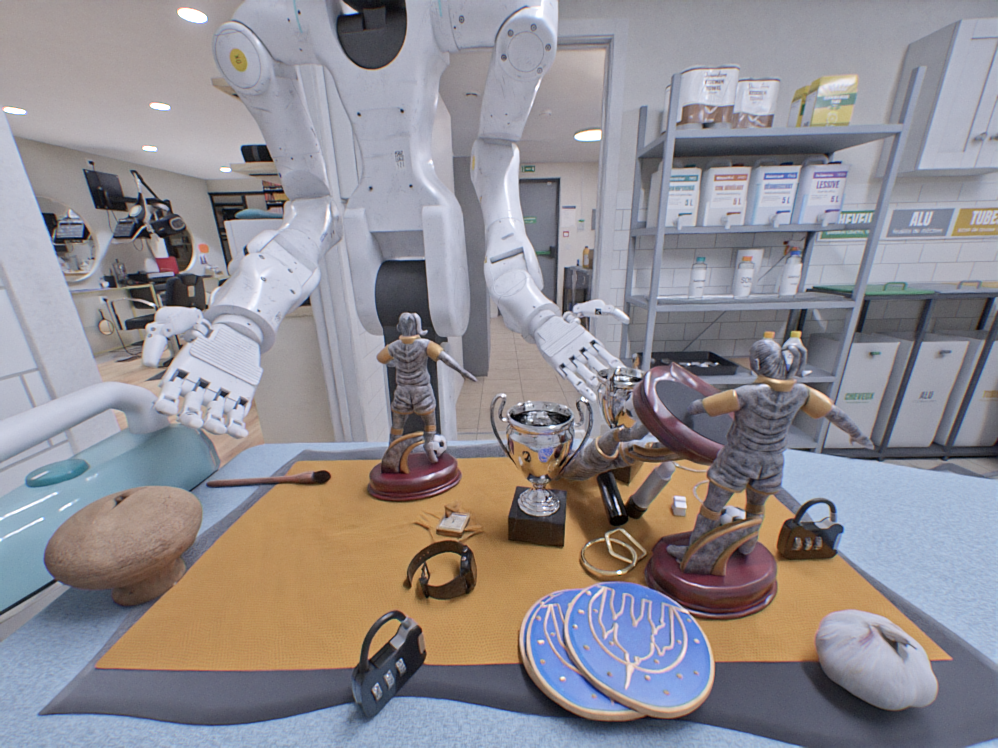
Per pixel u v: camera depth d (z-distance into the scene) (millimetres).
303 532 373
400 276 748
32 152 3766
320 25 600
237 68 646
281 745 214
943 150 1761
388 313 759
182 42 2093
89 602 305
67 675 252
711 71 1536
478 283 3362
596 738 214
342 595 304
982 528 360
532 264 705
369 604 295
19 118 3182
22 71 2378
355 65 615
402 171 671
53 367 503
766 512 384
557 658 239
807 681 238
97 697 238
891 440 2116
